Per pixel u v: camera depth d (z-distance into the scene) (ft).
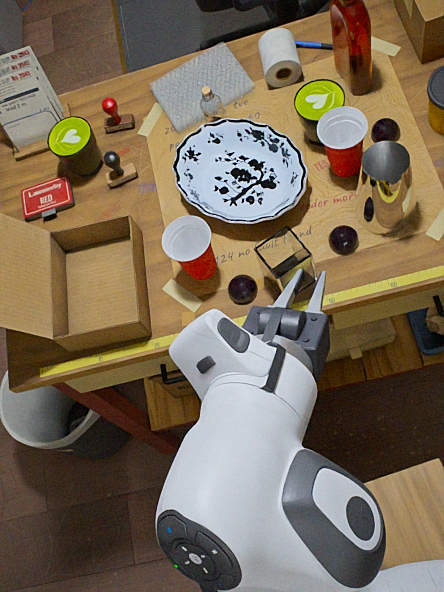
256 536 1.525
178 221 3.555
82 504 6.372
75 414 6.714
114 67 8.336
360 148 3.596
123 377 4.062
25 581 6.222
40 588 6.168
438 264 3.510
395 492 3.623
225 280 3.748
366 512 1.679
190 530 1.505
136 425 5.277
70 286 3.949
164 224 3.973
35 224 4.186
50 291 3.700
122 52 8.394
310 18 4.306
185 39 8.248
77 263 3.997
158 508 1.598
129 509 6.254
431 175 3.705
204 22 8.282
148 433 5.556
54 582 6.160
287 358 1.831
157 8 8.547
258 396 1.727
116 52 8.422
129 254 3.940
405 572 2.398
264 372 1.770
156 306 3.786
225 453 1.593
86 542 6.230
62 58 8.591
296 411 1.758
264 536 1.541
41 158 4.372
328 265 3.646
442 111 3.589
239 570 1.504
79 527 6.296
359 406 6.135
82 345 3.728
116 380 4.088
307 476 1.632
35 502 6.482
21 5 9.130
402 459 5.884
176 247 3.651
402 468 5.856
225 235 3.854
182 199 4.010
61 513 6.385
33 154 4.378
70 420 6.702
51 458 6.612
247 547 1.501
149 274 3.873
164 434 5.942
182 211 3.979
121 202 4.103
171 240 3.591
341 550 1.591
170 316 3.744
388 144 3.354
